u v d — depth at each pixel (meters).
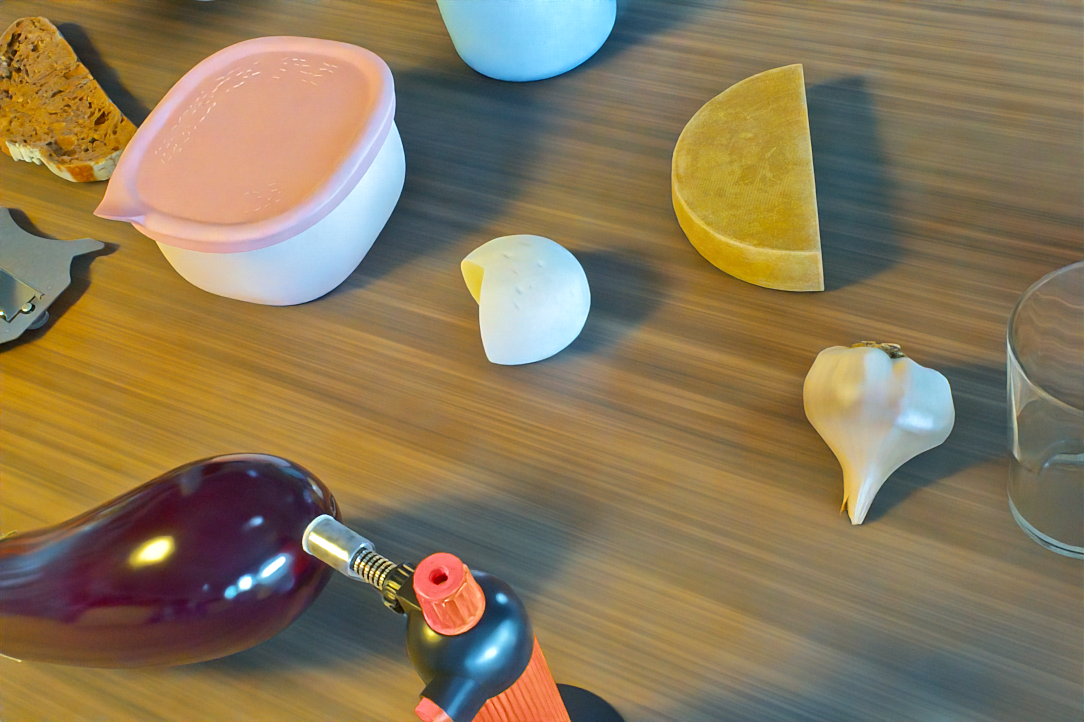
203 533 0.473
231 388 0.648
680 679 0.508
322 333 0.659
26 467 0.642
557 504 0.568
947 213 0.627
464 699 0.381
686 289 0.629
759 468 0.559
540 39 0.713
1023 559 0.511
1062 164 0.631
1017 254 0.603
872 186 0.647
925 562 0.518
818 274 0.597
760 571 0.529
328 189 0.623
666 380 0.598
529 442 0.591
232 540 0.472
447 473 0.590
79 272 0.722
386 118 0.653
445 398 0.617
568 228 0.670
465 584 0.369
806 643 0.507
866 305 0.602
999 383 0.563
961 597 0.507
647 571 0.539
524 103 0.738
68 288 0.716
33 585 0.508
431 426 0.608
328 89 0.674
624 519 0.557
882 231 0.628
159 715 0.543
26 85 0.820
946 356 0.576
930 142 0.657
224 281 0.657
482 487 0.581
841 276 0.616
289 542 0.478
